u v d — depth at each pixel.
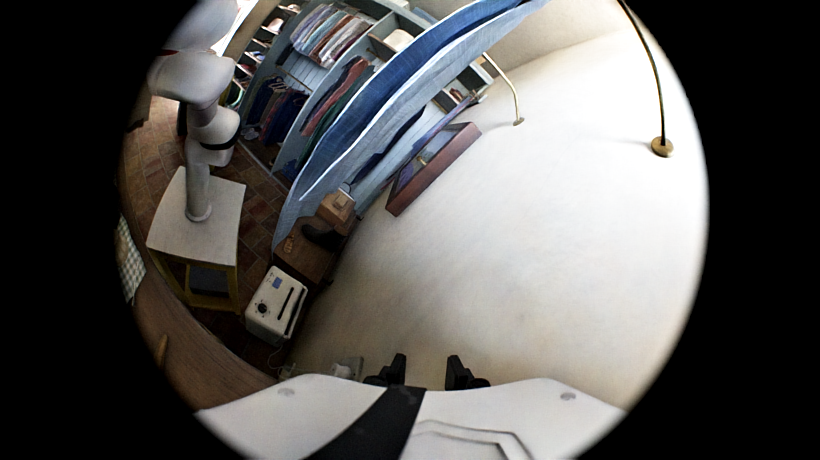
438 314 0.216
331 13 0.862
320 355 0.371
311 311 0.844
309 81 1.545
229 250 0.350
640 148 0.065
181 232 0.200
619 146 0.100
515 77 0.735
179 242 0.181
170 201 0.177
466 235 0.290
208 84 0.072
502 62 1.013
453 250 0.292
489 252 0.223
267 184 1.458
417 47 0.114
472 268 0.229
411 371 0.166
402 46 1.094
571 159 0.178
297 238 0.932
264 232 1.139
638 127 0.065
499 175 0.321
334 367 0.217
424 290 0.277
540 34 0.446
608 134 0.121
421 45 0.114
